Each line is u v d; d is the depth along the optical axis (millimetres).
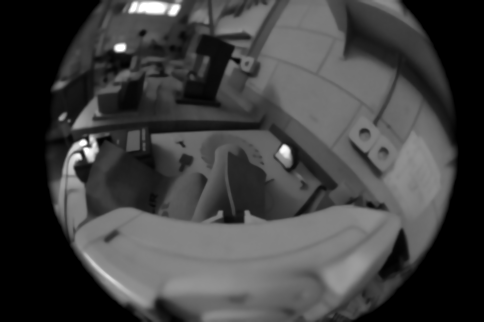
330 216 67
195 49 307
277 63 478
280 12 385
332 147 361
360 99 268
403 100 143
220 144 306
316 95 382
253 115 577
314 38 327
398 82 142
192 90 405
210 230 59
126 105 205
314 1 240
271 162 344
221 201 130
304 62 388
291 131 475
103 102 140
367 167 269
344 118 320
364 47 197
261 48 526
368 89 239
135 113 227
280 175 314
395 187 177
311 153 421
